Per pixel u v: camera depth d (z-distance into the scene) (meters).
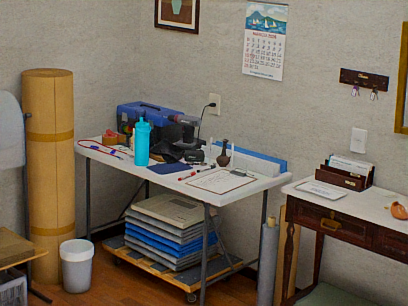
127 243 3.955
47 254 3.767
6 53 3.571
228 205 4.012
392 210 2.920
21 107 3.721
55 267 3.801
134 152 3.825
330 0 3.275
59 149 3.604
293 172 3.635
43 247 3.754
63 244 3.755
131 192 4.522
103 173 4.293
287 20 3.467
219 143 3.884
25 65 3.675
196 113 4.041
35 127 3.547
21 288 3.500
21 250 3.423
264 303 3.494
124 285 3.849
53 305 3.608
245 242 3.978
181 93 4.094
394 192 3.213
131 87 4.292
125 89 4.258
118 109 4.130
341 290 3.464
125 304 3.650
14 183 3.808
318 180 3.322
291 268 3.561
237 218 3.983
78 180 4.153
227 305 3.688
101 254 4.211
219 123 3.931
